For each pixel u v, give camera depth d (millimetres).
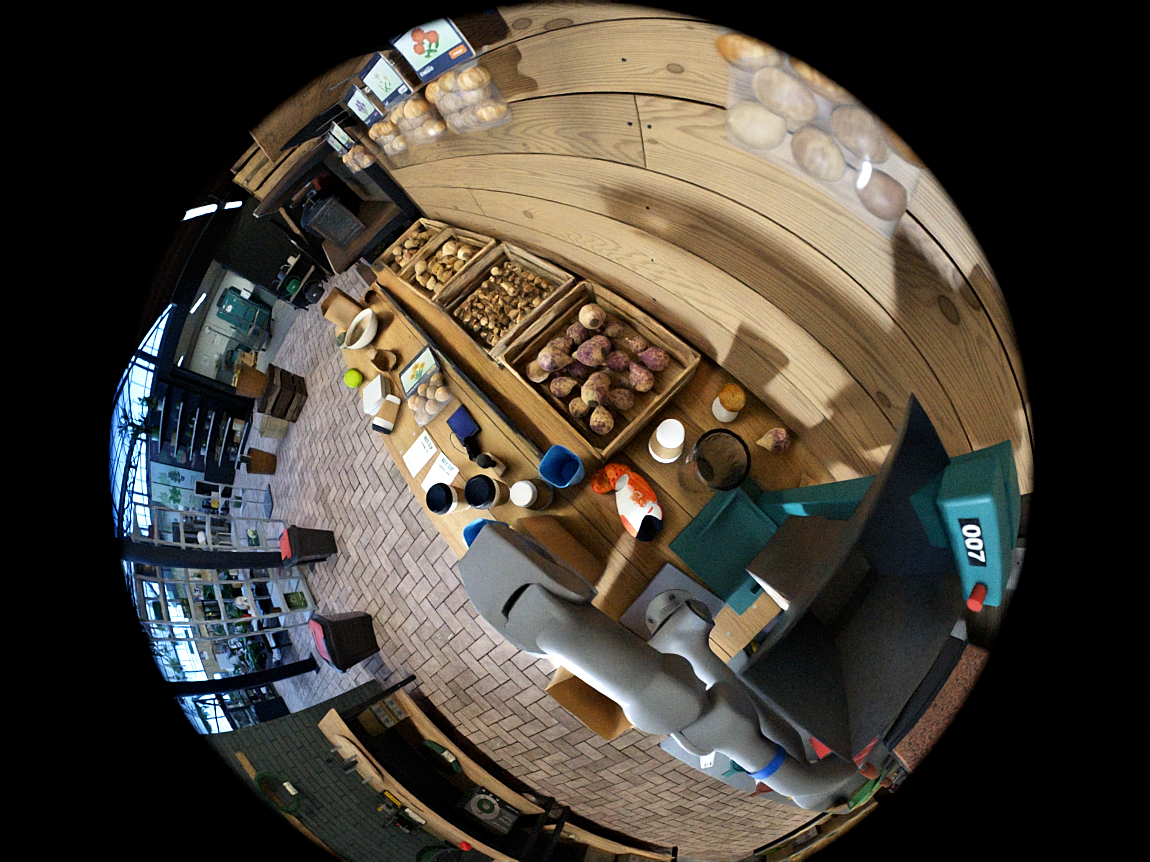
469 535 525
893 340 145
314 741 640
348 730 723
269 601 2299
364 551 1749
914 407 88
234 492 3318
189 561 555
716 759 376
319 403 2227
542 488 521
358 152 282
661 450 472
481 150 319
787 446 444
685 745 166
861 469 328
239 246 1147
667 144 165
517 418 628
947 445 121
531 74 104
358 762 611
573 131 206
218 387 2293
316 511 1996
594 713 373
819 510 266
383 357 780
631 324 579
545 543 415
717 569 477
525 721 1281
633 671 195
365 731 1072
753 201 170
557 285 653
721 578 472
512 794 993
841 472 390
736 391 443
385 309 854
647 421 532
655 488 536
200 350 2661
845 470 375
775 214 164
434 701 1438
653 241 350
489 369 668
